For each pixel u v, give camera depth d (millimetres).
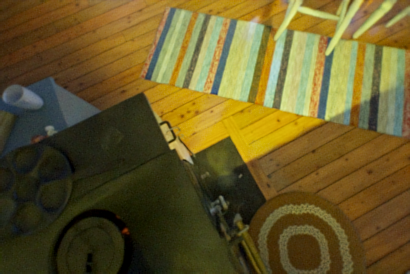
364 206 1177
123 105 503
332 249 1122
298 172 1235
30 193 453
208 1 1568
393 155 1240
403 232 1139
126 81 1425
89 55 1487
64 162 460
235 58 1432
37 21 1576
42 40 1532
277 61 1415
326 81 1366
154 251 421
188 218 435
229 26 1499
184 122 1337
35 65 1482
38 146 472
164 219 436
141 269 414
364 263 1102
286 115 1324
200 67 1424
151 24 1535
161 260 417
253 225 1163
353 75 1370
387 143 1259
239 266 573
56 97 837
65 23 1563
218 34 1485
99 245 428
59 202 446
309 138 1283
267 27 1486
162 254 420
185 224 432
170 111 1359
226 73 1406
